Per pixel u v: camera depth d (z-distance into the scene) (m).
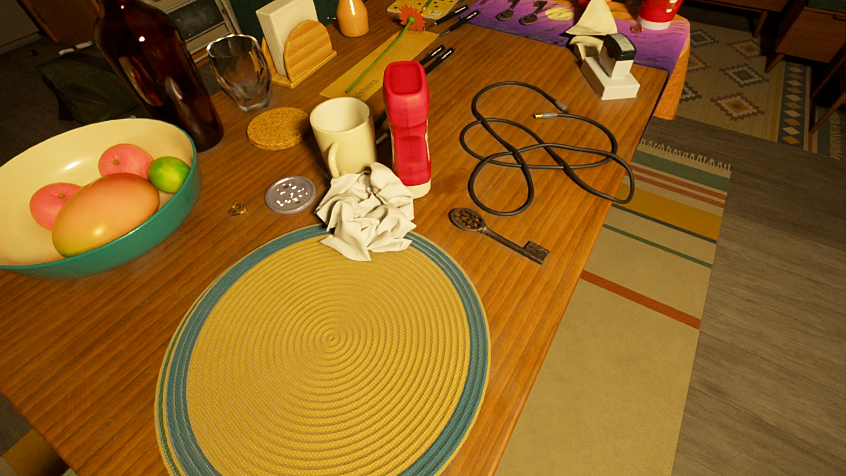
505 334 0.417
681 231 1.440
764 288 1.291
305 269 0.464
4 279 0.475
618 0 2.701
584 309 1.254
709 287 1.298
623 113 0.653
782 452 0.998
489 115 0.658
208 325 0.423
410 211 0.499
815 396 1.080
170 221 0.451
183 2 2.025
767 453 0.997
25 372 0.403
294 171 0.583
